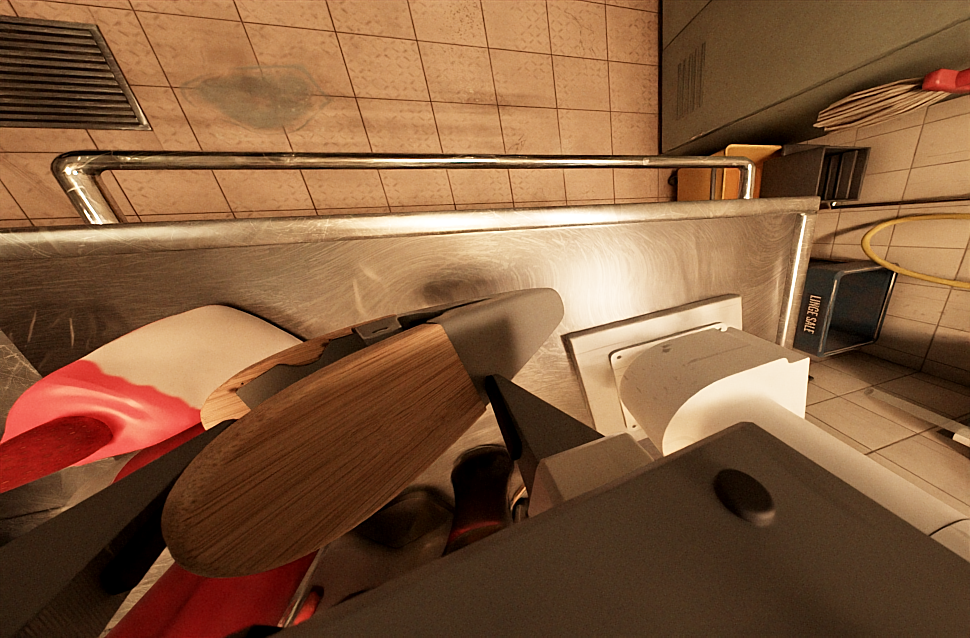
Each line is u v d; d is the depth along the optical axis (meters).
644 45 1.011
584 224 0.216
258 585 0.165
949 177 0.738
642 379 0.232
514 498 0.281
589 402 0.261
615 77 1.015
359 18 0.783
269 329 0.177
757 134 0.915
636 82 1.040
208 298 0.170
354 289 0.191
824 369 0.902
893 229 0.860
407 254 0.194
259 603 0.160
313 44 0.772
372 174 0.895
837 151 0.849
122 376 0.126
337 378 0.053
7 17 0.621
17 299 0.147
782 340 0.325
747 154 0.948
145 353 0.135
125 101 0.705
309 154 0.174
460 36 0.857
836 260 0.989
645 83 1.050
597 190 1.117
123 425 0.123
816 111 0.737
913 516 0.114
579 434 0.061
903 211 0.832
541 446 0.057
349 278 0.188
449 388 0.074
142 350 0.135
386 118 0.864
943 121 0.731
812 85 0.588
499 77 0.915
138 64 0.695
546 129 1.000
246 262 0.170
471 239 0.203
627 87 1.036
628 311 0.260
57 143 0.695
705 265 0.270
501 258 0.213
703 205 0.240
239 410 0.074
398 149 0.895
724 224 0.262
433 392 0.070
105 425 0.119
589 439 0.060
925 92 0.509
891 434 0.628
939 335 0.809
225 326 0.160
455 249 0.201
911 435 0.623
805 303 0.861
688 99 0.914
